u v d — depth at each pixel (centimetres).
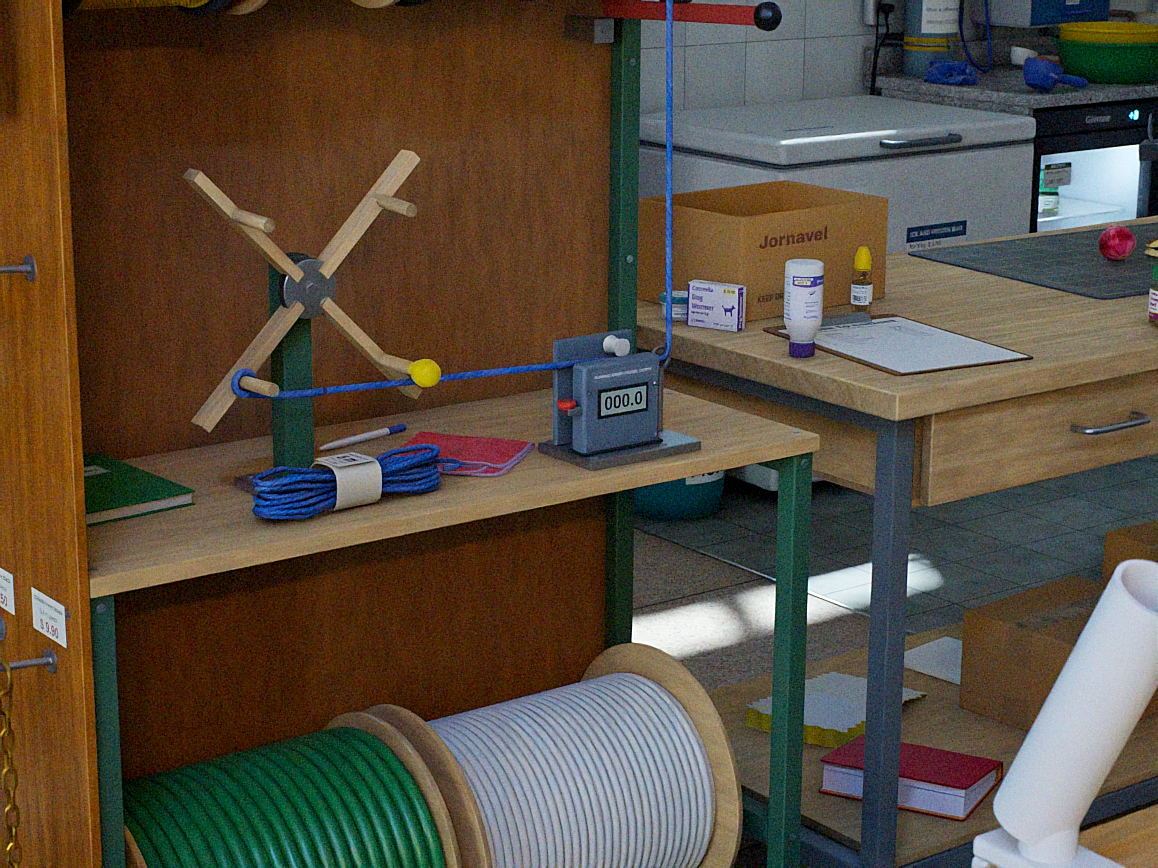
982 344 315.9
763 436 277.1
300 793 258.9
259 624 280.2
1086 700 122.8
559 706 286.4
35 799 238.8
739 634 460.5
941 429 299.5
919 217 552.3
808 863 323.0
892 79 612.5
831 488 560.8
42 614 230.2
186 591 273.2
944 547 515.7
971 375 299.9
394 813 261.8
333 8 269.1
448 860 263.6
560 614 308.4
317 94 270.2
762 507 544.7
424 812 263.6
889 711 306.8
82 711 225.9
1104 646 121.2
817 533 525.1
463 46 280.9
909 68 617.5
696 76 586.9
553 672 309.8
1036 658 355.0
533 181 291.3
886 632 303.5
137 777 263.6
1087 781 125.6
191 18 258.5
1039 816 127.3
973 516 539.0
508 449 267.2
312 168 271.8
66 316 216.0
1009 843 130.5
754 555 508.9
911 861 316.4
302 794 258.9
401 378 254.1
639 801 282.1
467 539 296.6
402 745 268.0
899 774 329.4
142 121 257.5
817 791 336.0
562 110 291.8
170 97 259.0
